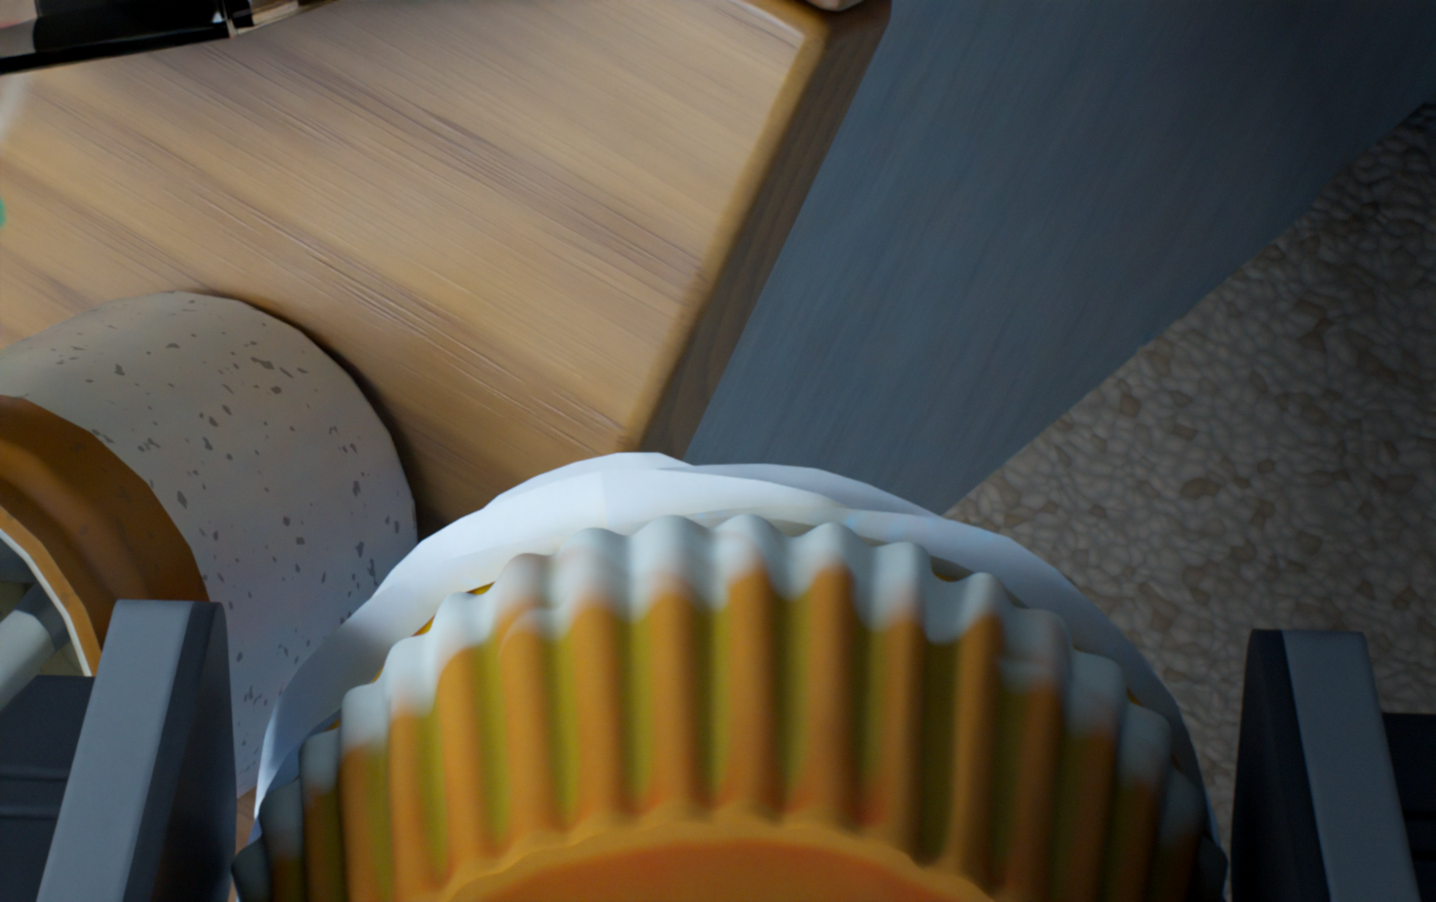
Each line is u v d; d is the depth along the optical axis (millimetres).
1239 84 1057
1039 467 1573
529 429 649
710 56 620
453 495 657
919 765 245
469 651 258
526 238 641
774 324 728
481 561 269
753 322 713
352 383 654
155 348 633
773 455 787
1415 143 1482
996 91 792
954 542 265
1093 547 1571
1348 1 1153
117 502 589
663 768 243
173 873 249
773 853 239
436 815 250
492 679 256
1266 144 1159
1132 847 253
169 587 588
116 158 670
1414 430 1506
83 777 250
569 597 257
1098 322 1059
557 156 635
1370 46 1246
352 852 254
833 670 249
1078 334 1041
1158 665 1571
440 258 648
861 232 752
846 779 242
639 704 248
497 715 253
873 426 862
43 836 252
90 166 673
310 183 656
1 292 686
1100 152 929
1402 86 1372
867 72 690
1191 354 1537
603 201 634
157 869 242
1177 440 1547
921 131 752
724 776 242
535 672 253
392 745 258
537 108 635
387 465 651
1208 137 1058
